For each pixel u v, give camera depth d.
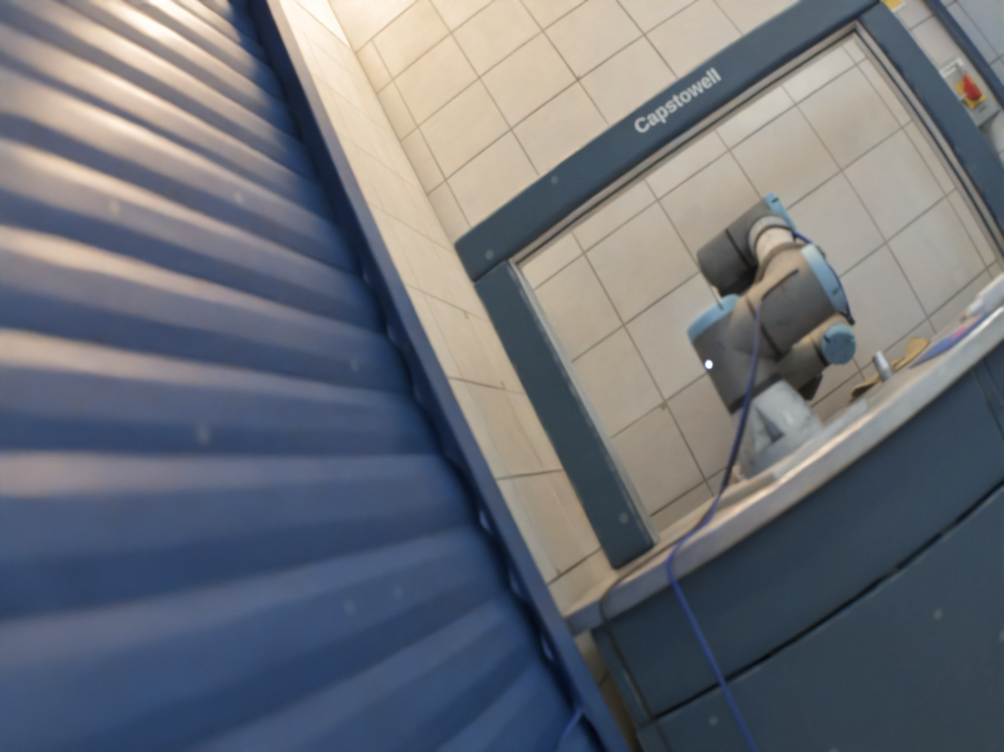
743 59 0.998
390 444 0.710
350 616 0.480
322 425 0.602
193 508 0.389
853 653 0.675
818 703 0.684
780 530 0.737
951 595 0.635
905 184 1.218
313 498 0.518
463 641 0.609
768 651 0.729
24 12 0.417
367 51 1.720
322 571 0.487
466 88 1.600
